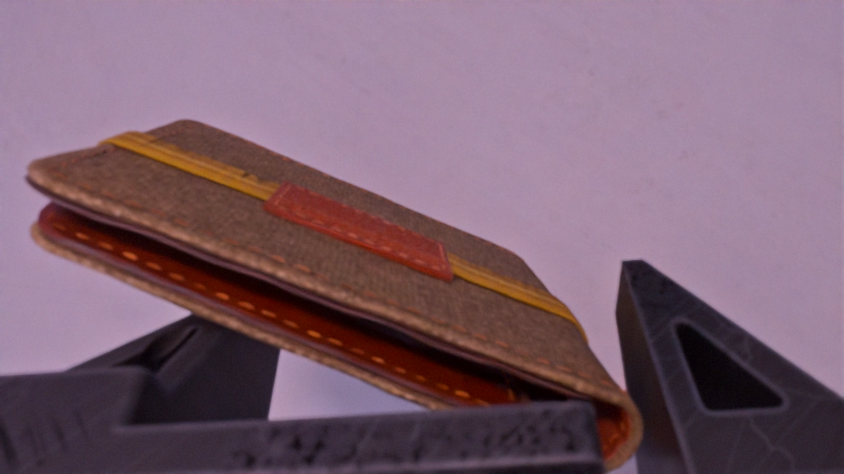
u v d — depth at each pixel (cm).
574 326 14.3
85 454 7.5
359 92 28.8
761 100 25.0
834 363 22.2
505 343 11.1
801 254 23.3
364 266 12.0
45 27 33.7
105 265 10.0
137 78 31.6
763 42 25.6
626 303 12.0
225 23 31.3
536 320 13.3
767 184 24.2
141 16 32.6
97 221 10.7
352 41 29.6
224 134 17.8
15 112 32.7
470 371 11.9
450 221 26.4
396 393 10.7
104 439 7.6
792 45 25.3
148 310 28.3
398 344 11.6
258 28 30.8
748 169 24.5
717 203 24.4
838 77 24.6
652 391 10.6
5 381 8.4
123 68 32.0
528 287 15.2
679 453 9.3
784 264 23.4
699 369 11.1
